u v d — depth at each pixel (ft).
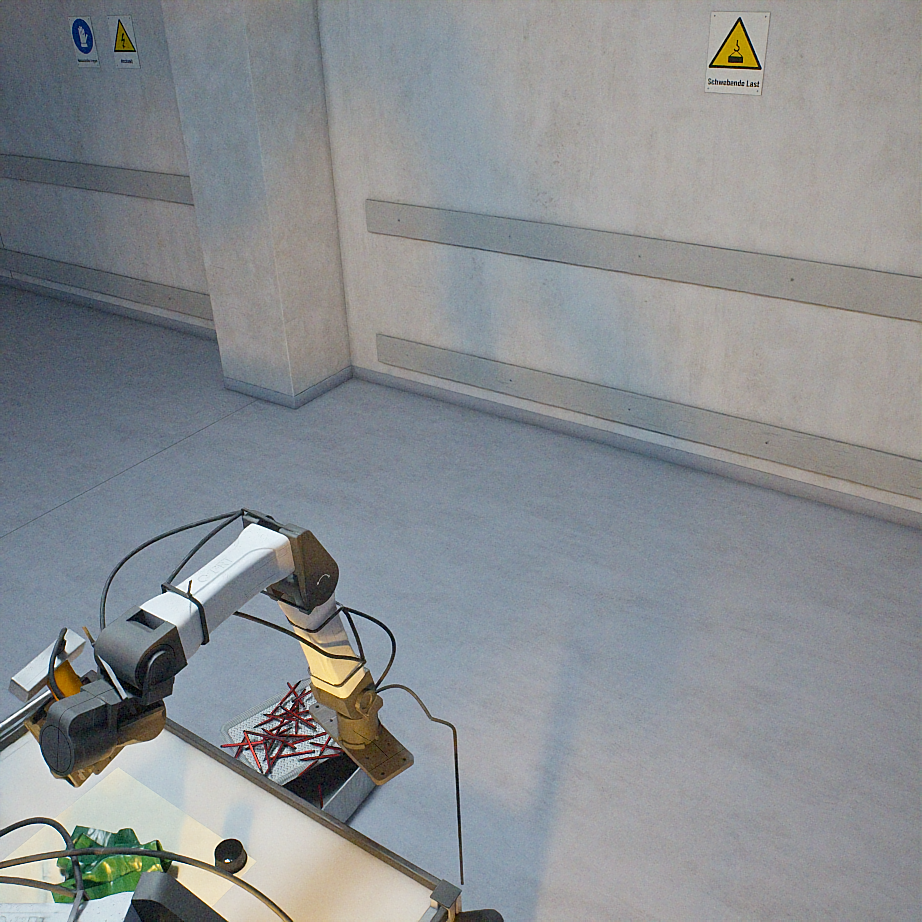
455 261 13.260
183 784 4.274
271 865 3.871
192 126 13.050
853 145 9.553
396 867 3.819
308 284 14.034
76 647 3.208
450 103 12.139
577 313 12.464
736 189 10.478
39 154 17.983
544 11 10.835
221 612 3.262
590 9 10.510
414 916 3.640
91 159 17.090
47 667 3.103
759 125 10.015
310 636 3.855
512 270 12.762
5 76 17.511
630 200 11.292
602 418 12.998
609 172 11.286
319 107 13.230
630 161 11.065
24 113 17.677
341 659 4.039
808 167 9.915
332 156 13.705
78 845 3.850
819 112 9.601
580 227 11.856
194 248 16.497
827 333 10.609
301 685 8.273
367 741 4.415
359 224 13.995
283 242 13.336
